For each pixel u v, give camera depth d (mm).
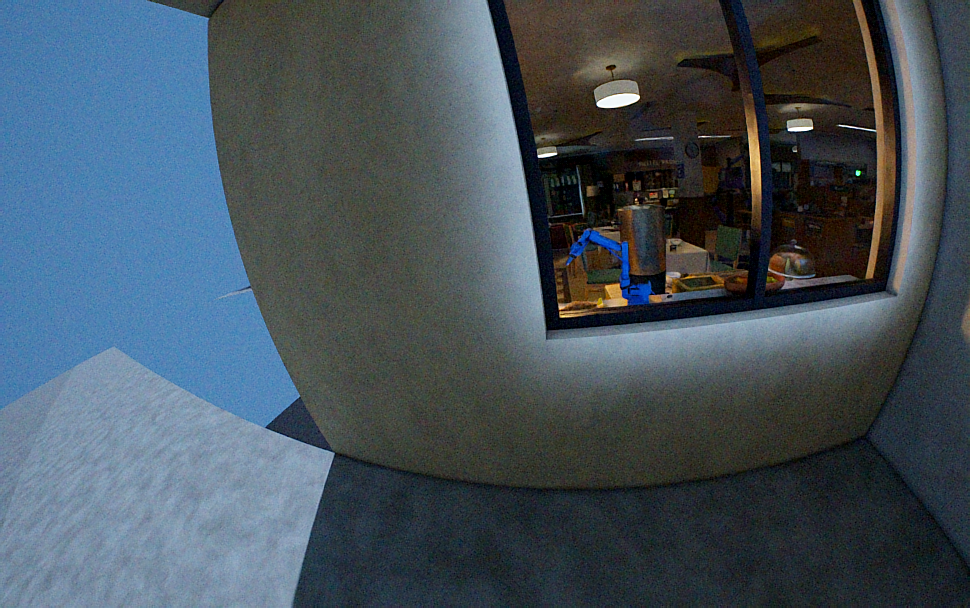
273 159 938
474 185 800
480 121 723
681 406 888
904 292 415
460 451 1275
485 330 974
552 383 988
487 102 696
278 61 762
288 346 1349
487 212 822
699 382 835
